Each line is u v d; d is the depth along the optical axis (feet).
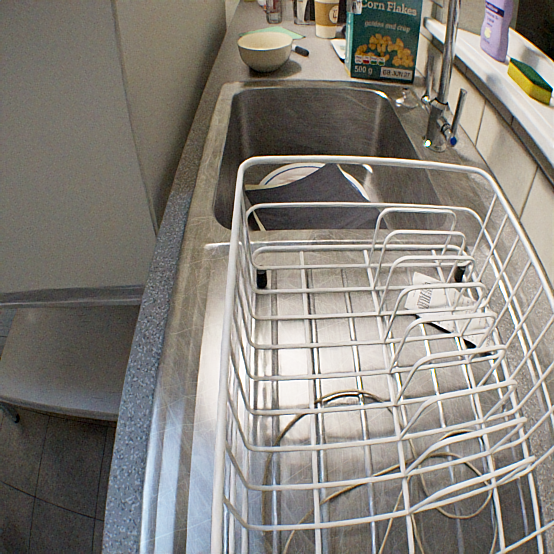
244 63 2.909
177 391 1.136
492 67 1.658
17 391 3.442
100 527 3.290
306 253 1.520
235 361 0.853
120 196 1.710
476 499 0.882
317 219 2.453
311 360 1.225
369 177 2.799
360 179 2.780
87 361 3.762
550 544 0.696
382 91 2.521
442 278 1.325
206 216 1.643
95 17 1.112
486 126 1.898
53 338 3.937
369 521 0.826
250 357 1.139
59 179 1.594
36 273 2.010
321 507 0.931
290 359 1.229
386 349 1.153
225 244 1.531
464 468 0.952
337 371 1.196
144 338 1.267
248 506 0.939
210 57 3.580
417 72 2.908
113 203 1.733
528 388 1.070
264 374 1.197
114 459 0.991
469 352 0.830
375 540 0.851
